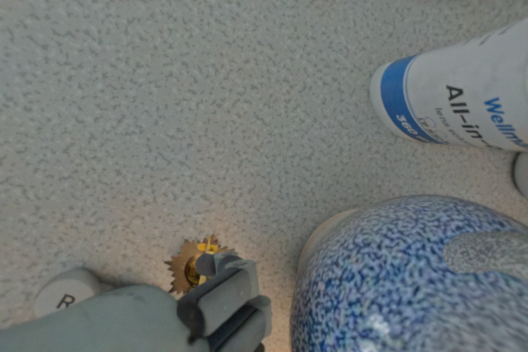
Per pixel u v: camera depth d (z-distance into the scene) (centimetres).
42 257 17.9
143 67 17.4
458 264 10.9
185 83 18.2
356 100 21.1
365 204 22.7
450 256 11.2
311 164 21.1
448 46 15.1
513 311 10.7
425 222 13.0
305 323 13.7
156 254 19.6
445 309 10.8
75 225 18.0
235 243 20.8
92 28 16.5
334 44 20.0
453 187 24.5
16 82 16.2
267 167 20.3
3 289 17.8
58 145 17.1
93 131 17.4
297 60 19.6
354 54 20.4
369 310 11.6
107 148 17.7
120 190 18.3
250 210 20.6
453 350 10.3
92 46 16.6
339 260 13.6
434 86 15.1
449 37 22.0
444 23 21.7
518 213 26.8
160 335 7.4
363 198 22.6
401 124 19.5
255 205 20.6
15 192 17.0
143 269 19.5
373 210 15.3
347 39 20.1
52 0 15.9
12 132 16.5
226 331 10.1
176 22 17.4
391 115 19.6
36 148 16.8
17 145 16.6
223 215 20.2
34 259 17.8
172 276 19.1
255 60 18.9
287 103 19.9
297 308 14.7
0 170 16.7
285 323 22.9
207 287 9.8
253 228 20.9
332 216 22.2
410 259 11.9
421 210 13.7
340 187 22.0
